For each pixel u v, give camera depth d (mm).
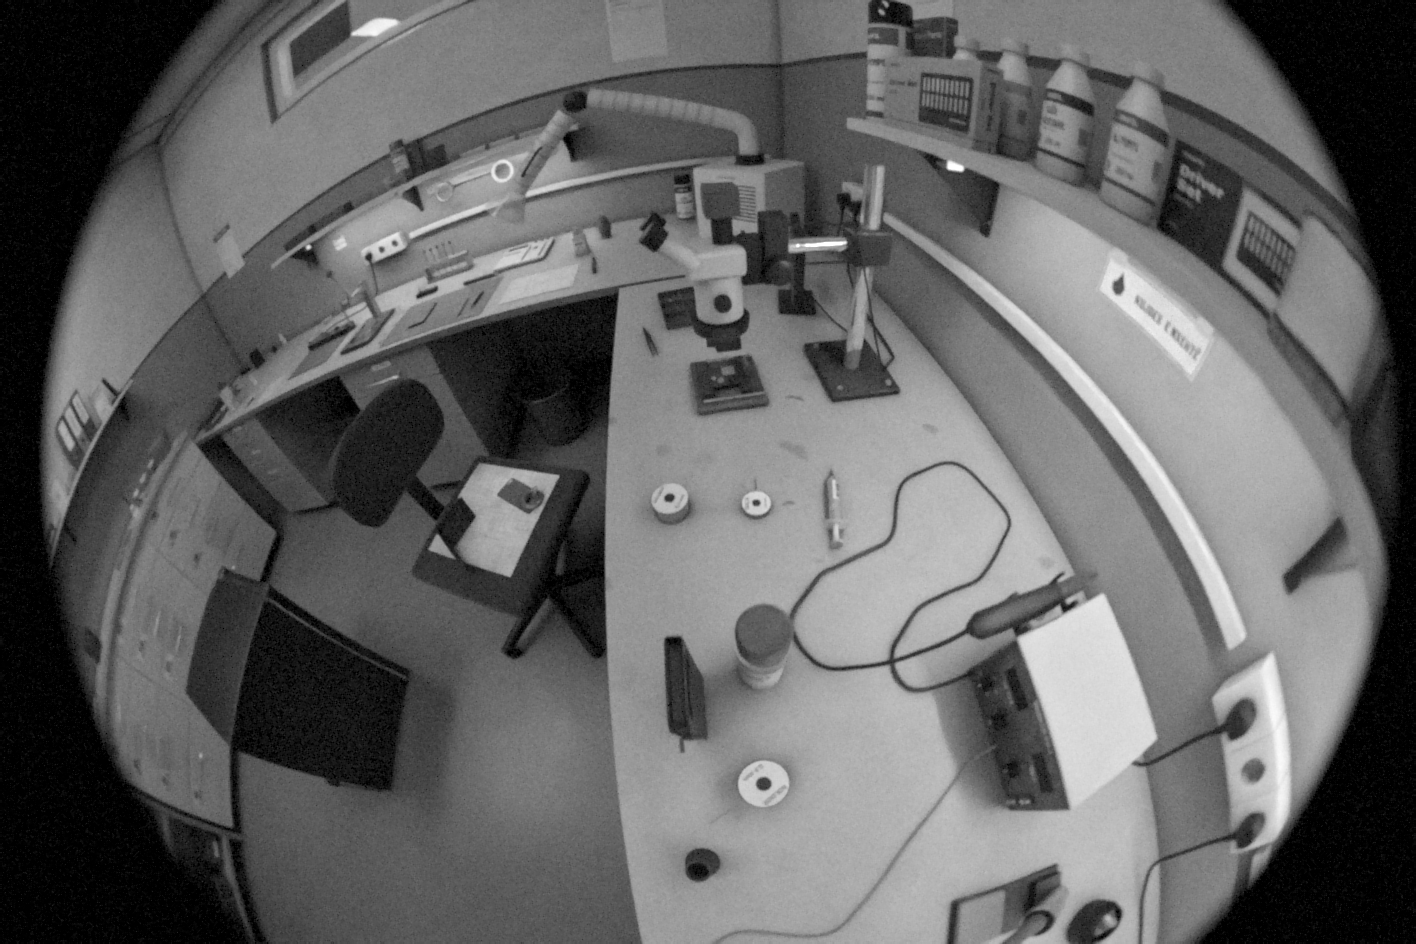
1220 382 206
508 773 942
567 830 836
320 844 551
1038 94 310
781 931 237
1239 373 177
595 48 1004
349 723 765
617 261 1260
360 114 865
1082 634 306
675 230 577
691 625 494
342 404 1515
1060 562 489
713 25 997
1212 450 229
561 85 1093
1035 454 557
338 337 1259
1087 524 449
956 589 485
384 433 822
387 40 680
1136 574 350
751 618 338
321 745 618
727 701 429
